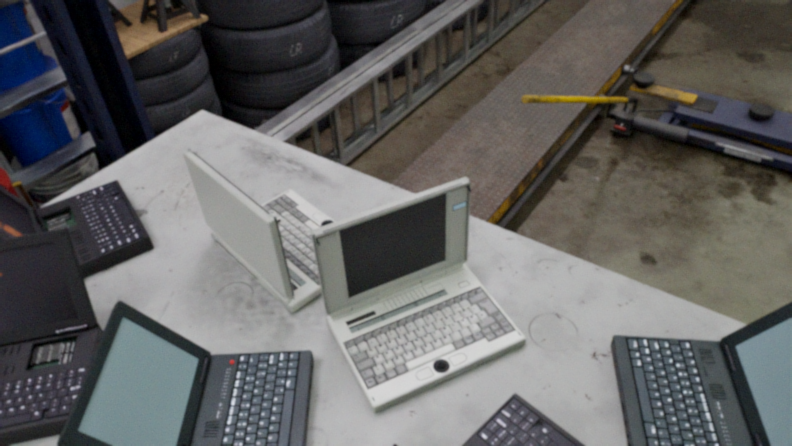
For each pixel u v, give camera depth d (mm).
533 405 1020
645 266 2498
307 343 1136
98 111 2114
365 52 3568
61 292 1109
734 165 2963
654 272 2472
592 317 1152
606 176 2944
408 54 3181
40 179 2273
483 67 3800
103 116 2136
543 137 2903
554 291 1203
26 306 1105
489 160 2787
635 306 1166
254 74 3020
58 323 1120
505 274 1243
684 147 3090
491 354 1075
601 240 2621
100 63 2119
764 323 1004
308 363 1069
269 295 1229
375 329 1127
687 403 978
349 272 1102
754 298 2349
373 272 1131
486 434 944
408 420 1010
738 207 2738
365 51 3565
